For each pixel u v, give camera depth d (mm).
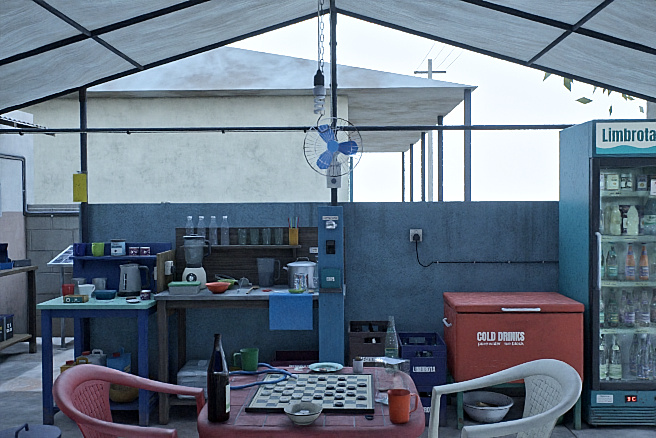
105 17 3472
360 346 3995
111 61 4206
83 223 4577
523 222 4557
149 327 4645
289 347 4621
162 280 4216
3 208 6318
